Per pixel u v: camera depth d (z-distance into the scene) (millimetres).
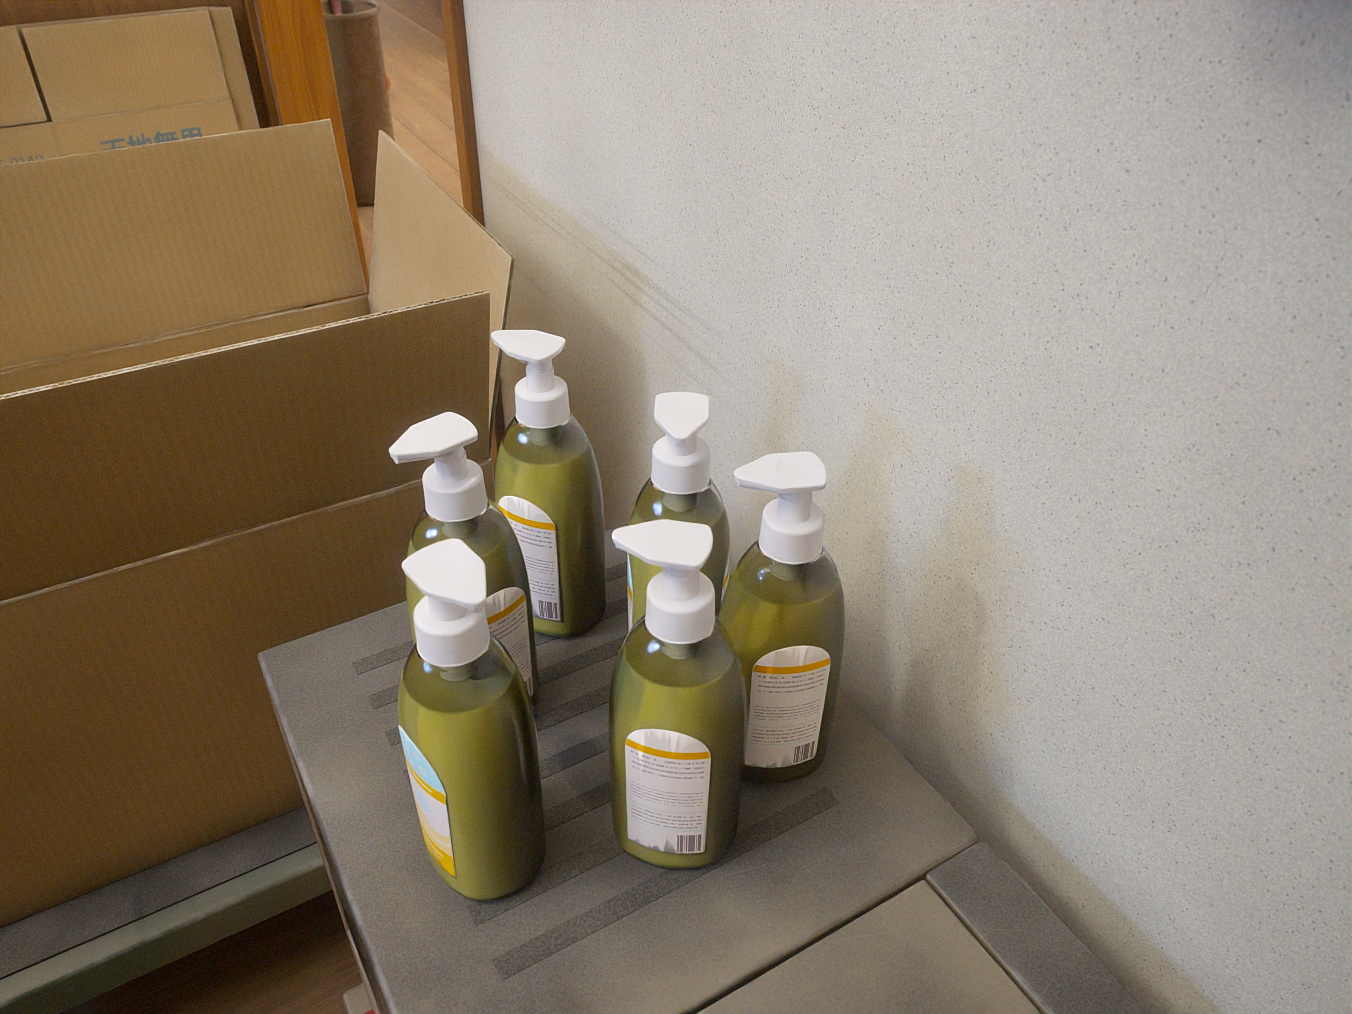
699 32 685
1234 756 483
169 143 965
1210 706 487
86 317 988
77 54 1762
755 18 629
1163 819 534
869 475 669
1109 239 458
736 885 572
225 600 813
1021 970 536
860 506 688
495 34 978
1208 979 540
